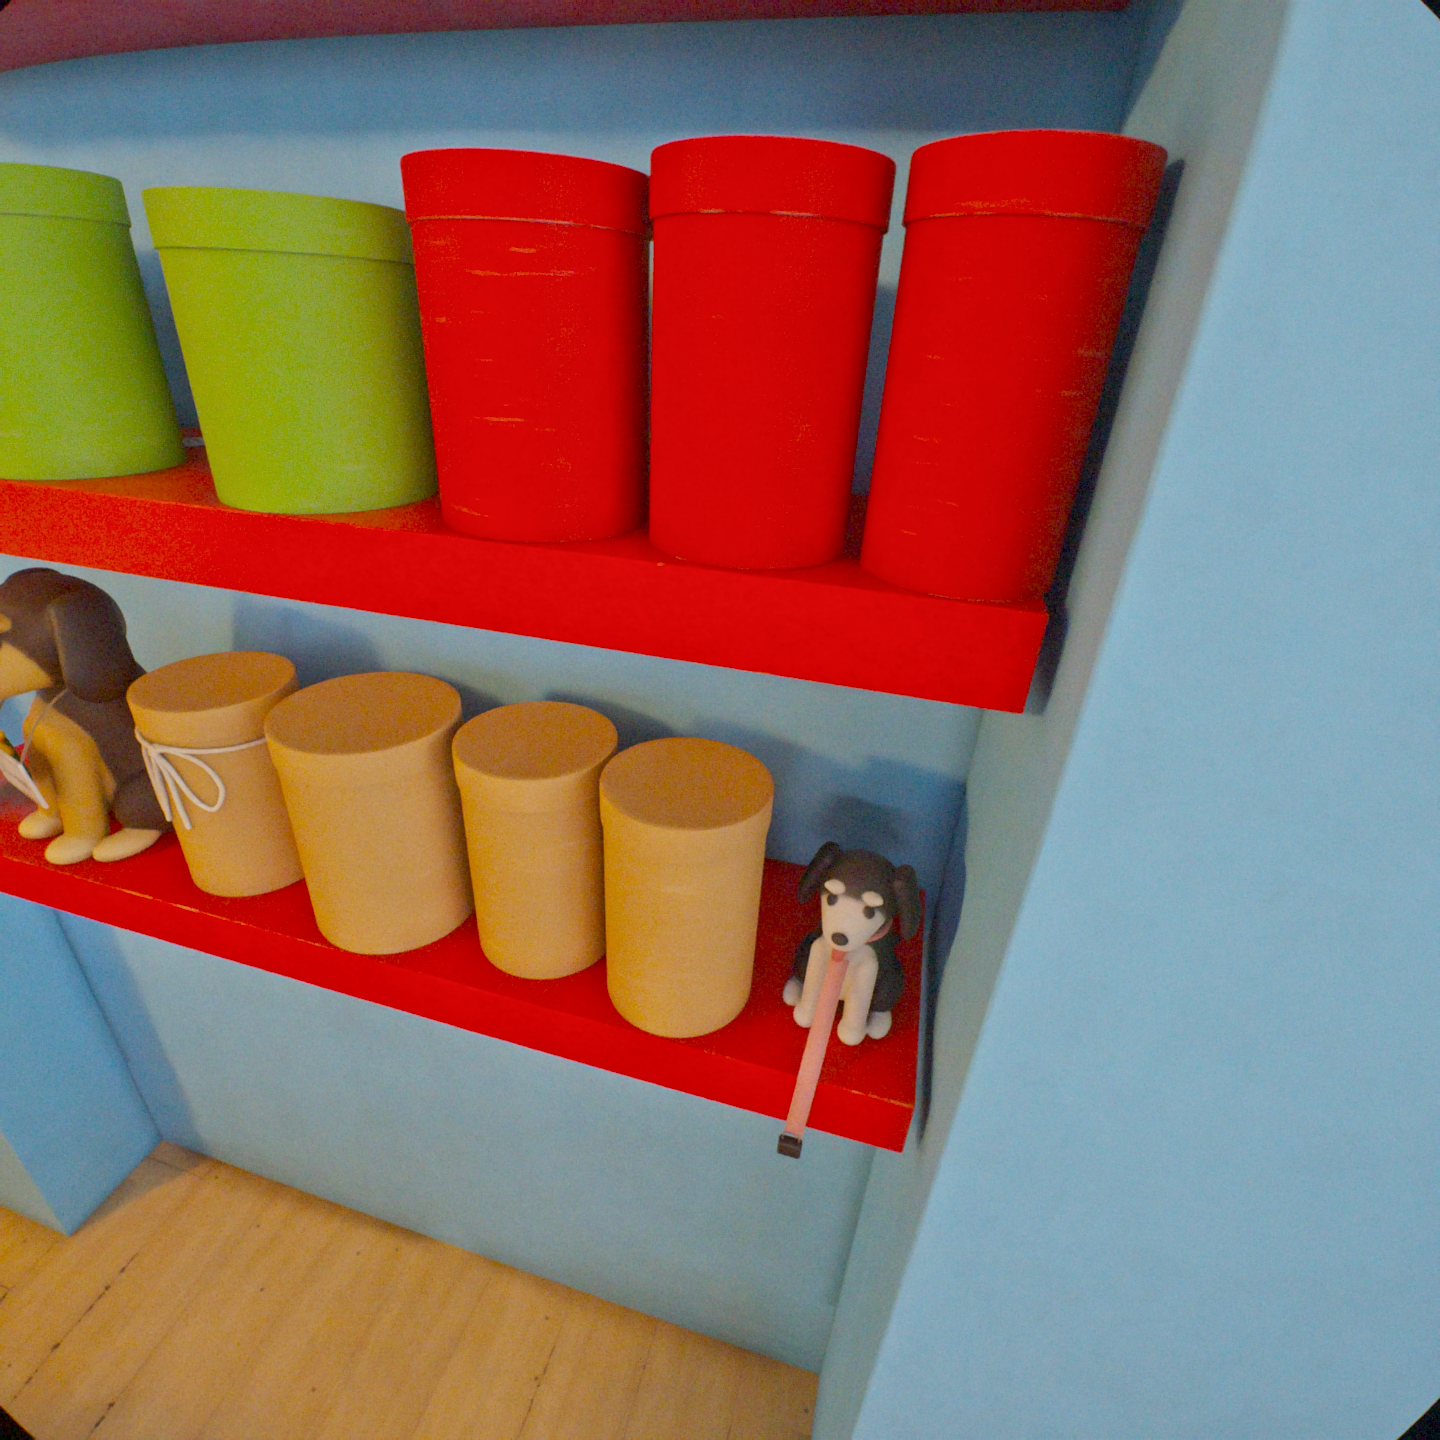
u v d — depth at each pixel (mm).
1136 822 429
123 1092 1765
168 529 615
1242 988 457
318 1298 1612
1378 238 295
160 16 652
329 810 719
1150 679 392
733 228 421
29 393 618
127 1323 1546
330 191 765
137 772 925
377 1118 1557
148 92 769
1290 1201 520
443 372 509
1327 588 353
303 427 558
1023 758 546
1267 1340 589
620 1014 754
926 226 416
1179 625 377
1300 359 318
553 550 531
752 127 648
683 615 525
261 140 761
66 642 811
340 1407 1450
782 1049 726
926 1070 762
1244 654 375
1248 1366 608
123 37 707
